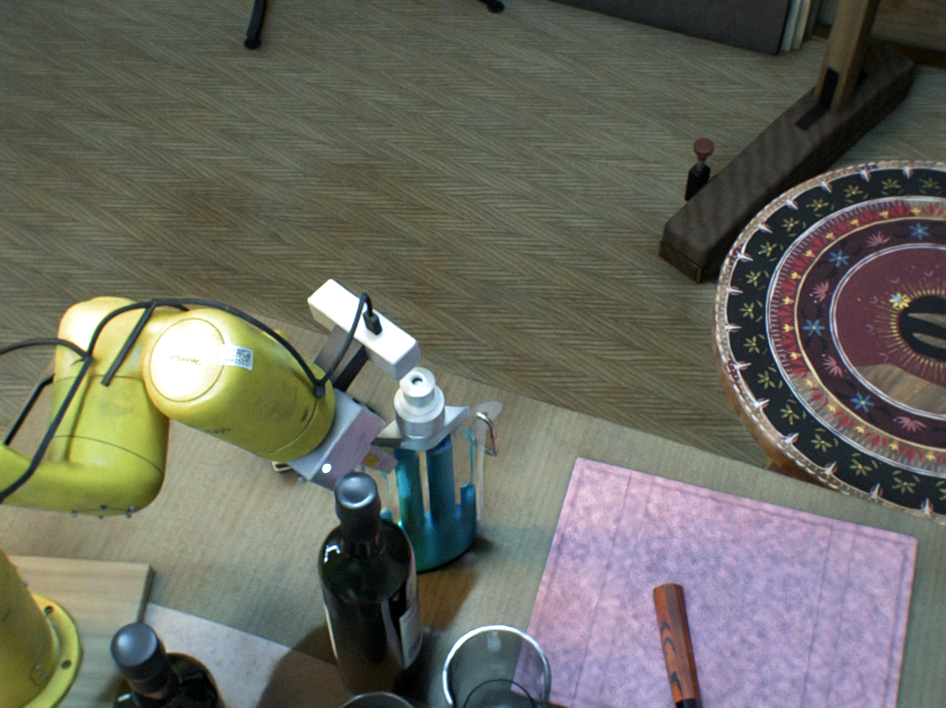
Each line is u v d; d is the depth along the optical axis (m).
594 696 1.221
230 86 2.630
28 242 2.428
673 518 1.315
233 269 2.393
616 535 1.306
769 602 1.268
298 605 1.275
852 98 2.429
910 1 2.591
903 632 1.252
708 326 2.319
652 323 2.323
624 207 2.461
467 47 2.682
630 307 2.342
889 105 2.531
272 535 1.314
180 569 1.296
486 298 2.355
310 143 2.550
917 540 1.306
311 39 2.697
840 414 1.507
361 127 2.571
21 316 2.341
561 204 2.466
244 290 2.368
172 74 2.647
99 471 0.884
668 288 2.363
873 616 1.260
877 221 1.653
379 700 1.126
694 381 2.260
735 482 1.341
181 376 0.883
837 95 2.378
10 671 1.147
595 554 1.295
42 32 2.710
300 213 2.460
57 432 0.904
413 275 2.383
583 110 2.590
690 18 2.658
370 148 2.542
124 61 2.667
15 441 1.373
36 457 0.857
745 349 1.555
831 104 2.402
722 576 1.282
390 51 2.678
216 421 0.890
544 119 2.578
